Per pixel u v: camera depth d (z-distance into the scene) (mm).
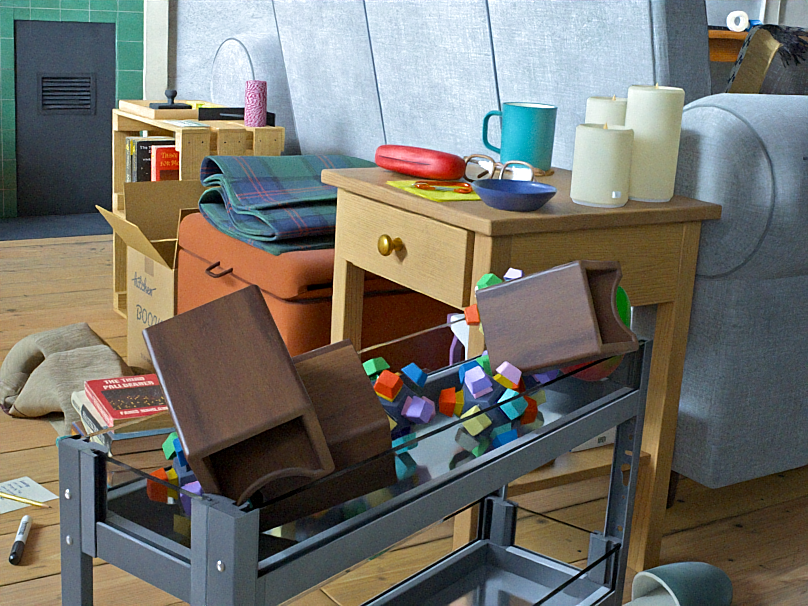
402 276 1539
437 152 1602
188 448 643
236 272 1912
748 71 1958
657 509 1682
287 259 1797
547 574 1139
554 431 930
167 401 666
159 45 4071
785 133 1633
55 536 1711
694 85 1872
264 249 1849
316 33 2698
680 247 1579
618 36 1872
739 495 2009
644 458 1657
